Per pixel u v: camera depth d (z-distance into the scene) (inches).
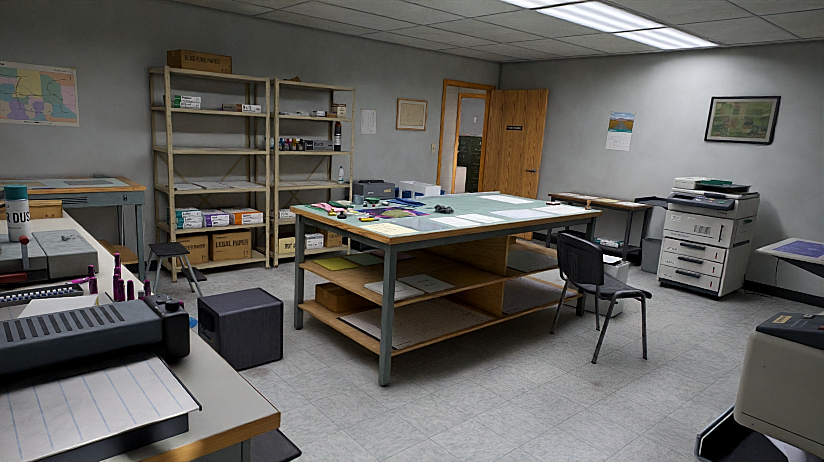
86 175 175.36
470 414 109.24
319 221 133.54
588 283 136.49
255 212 199.35
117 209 180.97
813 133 193.91
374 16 187.29
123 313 48.48
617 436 104.60
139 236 163.99
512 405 113.79
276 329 126.10
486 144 304.40
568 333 156.47
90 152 174.86
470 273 142.47
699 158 223.35
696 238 198.18
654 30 184.64
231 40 197.62
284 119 217.57
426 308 147.81
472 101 478.96
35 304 53.41
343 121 236.47
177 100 173.14
